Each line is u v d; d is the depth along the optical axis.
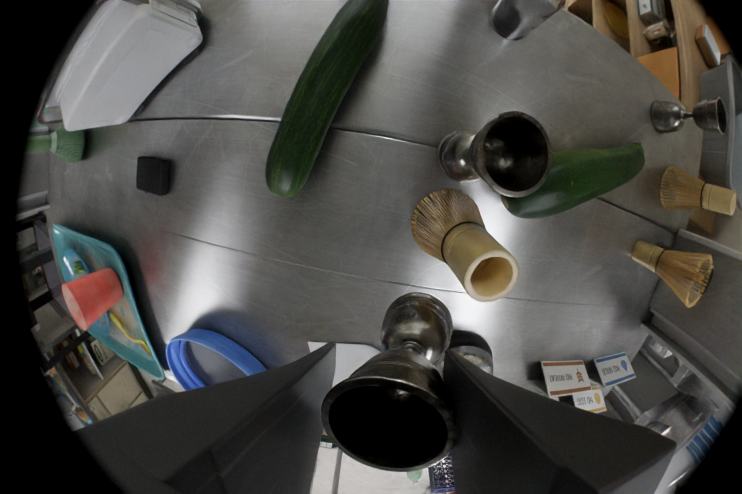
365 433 0.071
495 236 0.217
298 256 0.218
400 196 0.205
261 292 0.228
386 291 0.230
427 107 0.185
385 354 0.080
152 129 0.173
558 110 0.184
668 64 0.319
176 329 0.246
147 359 0.265
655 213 0.215
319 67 0.139
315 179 0.199
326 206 0.206
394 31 0.164
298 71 0.171
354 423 0.072
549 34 0.161
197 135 0.181
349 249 0.217
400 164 0.197
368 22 0.135
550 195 0.157
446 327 0.126
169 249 0.212
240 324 0.240
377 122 0.187
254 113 0.180
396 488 2.174
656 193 0.208
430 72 0.176
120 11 0.055
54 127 0.136
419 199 0.206
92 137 0.161
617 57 0.162
